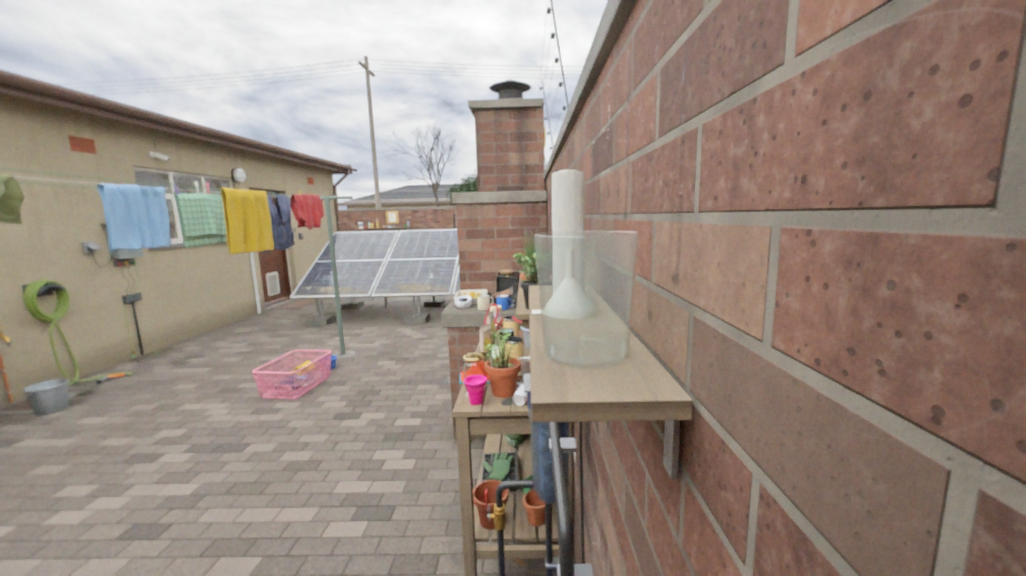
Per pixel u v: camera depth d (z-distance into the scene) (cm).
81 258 401.9
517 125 313.0
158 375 399.9
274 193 730.6
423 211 1261.8
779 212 23.5
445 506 209.1
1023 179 11.9
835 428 19.5
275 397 340.6
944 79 14.1
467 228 302.9
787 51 22.5
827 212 19.7
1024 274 11.9
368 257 627.0
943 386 14.4
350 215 1266.4
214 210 296.2
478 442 267.6
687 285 37.4
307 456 256.4
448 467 241.5
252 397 344.7
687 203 37.0
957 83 13.7
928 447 14.9
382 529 194.6
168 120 454.2
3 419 315.8
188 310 526.5
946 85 14.0
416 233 678.7
